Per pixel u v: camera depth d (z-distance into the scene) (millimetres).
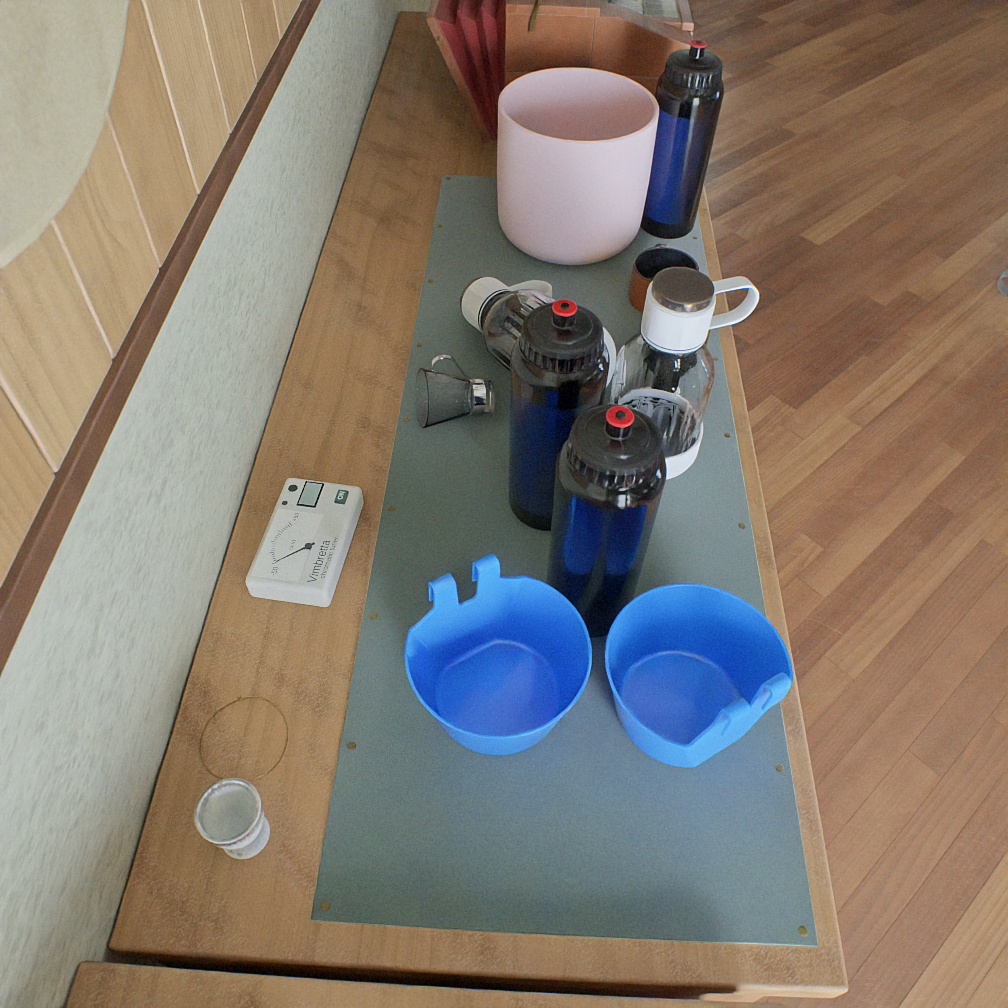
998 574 1798
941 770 1522
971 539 1857
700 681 743
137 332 568
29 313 452
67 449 498
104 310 534
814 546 1837
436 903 627
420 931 617
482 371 993
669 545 839
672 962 606
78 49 359
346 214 1200
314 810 671
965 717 1588
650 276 1101
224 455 818
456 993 557
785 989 598
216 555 809
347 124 1268
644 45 1144
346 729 712
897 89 3240
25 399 452
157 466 667
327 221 1179
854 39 3530
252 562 789
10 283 433
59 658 533
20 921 496
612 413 598
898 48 3486
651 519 648
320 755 700
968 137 3014
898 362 2223
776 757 703
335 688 739
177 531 713
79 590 554
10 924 486
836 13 3705
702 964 606
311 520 817
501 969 602
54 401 481
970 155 2930
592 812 672
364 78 1372
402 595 797
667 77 1017
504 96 1033
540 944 613
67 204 483
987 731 1571
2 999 478
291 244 1009
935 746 1551
